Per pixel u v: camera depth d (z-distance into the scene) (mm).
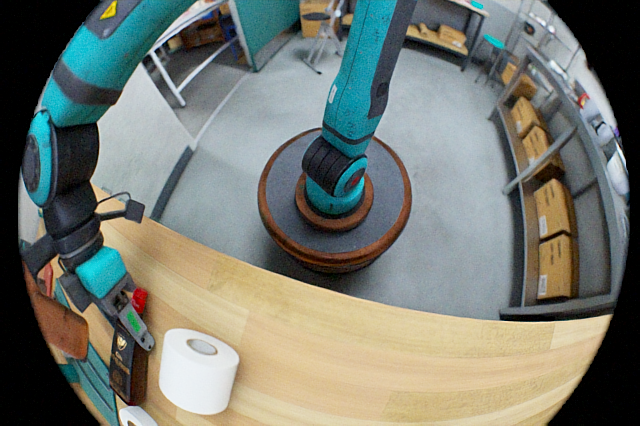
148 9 52
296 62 1806
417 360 162
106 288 104
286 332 181
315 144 495
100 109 86
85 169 97
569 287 501
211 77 1850
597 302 207
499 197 1177
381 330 178
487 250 1052
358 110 360
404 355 166
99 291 95
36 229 250
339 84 347
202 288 198
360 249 666
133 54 75
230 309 190
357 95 340
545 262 717
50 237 62
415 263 1062
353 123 384
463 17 1373
